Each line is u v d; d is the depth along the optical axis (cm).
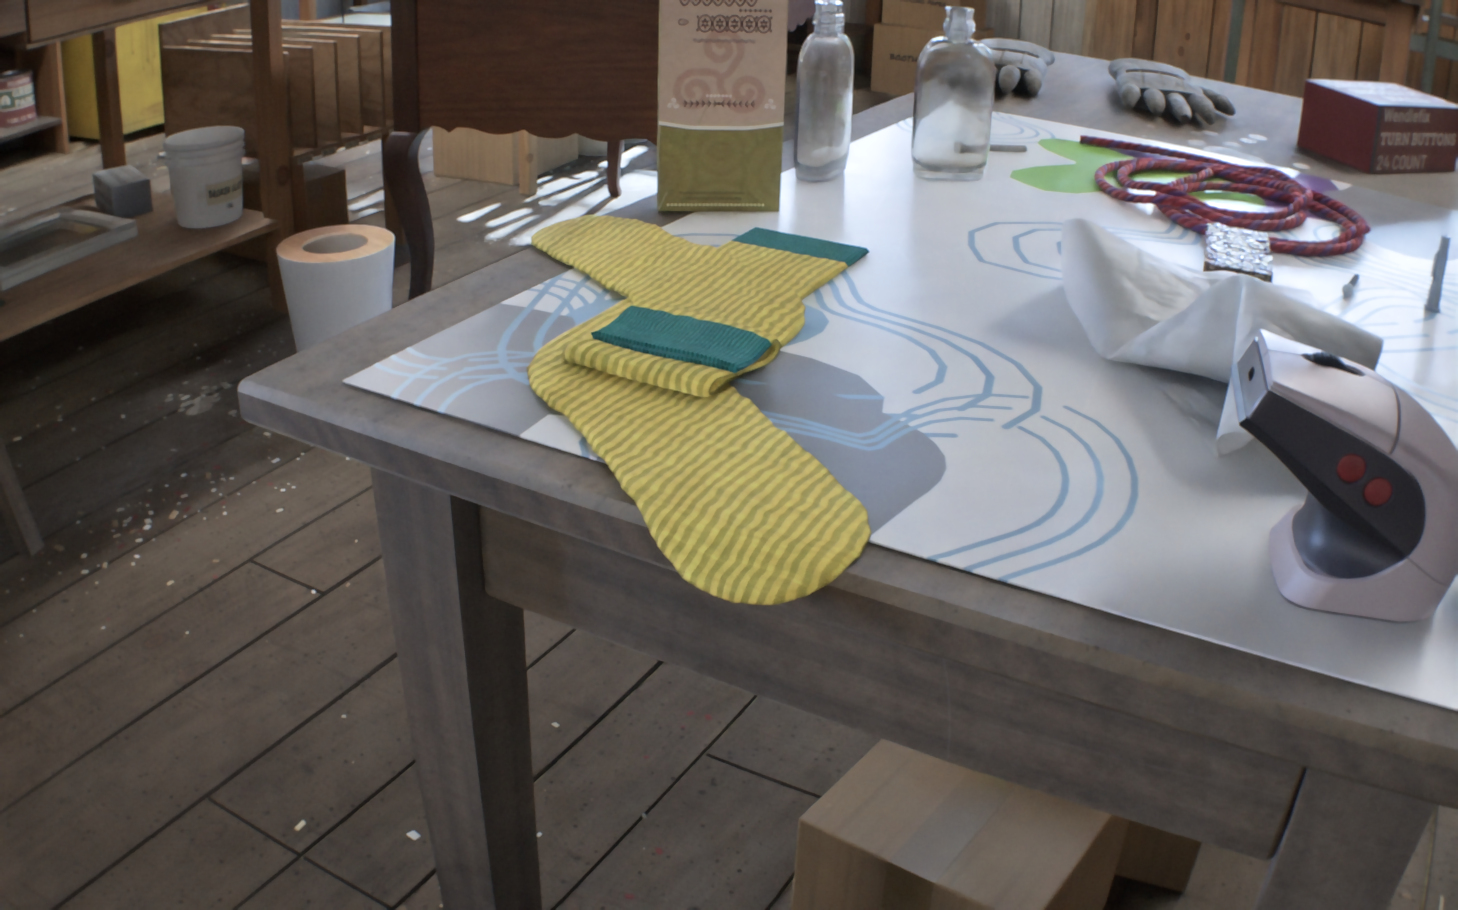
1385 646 43.5
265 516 199.5
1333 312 75.7
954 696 55.2
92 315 277.9
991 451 56.7
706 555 49.1
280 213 267.8
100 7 209.7
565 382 60.7
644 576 61.4
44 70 414.9
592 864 136.4
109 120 288.2
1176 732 50.4
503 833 76.0
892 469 54.9
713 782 149.3
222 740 150.1
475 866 76.3
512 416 58.3
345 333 67.1
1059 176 100.9
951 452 56.5
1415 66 440.4
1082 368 65.5
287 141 263.5
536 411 58.8
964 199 93.0
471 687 69.2
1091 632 44.6
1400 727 39.4
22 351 258.4
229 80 280.7
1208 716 42.1
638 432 56.3
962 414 60.0
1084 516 51.7
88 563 184.0
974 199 93.2
